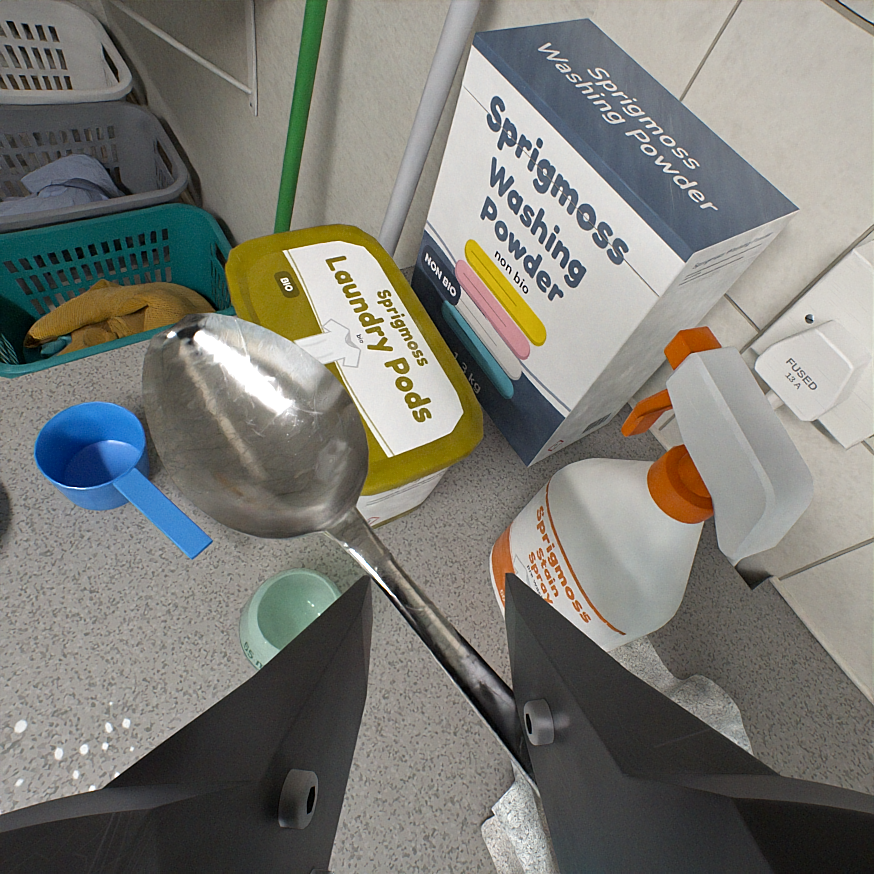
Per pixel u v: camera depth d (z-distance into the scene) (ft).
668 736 0.234
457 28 1.678
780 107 1.204
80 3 5.799
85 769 1.098
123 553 1.293
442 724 1.260
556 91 1.140
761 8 1.184
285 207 2.926
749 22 1.205
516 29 1.228
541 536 1.153
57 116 4.993
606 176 1.062
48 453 1.266
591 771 0.246
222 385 0.467
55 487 1.330
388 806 1.166
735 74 1.252
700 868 0.171
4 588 1.212
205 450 0.441
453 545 1.465
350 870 1.105
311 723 0.268
